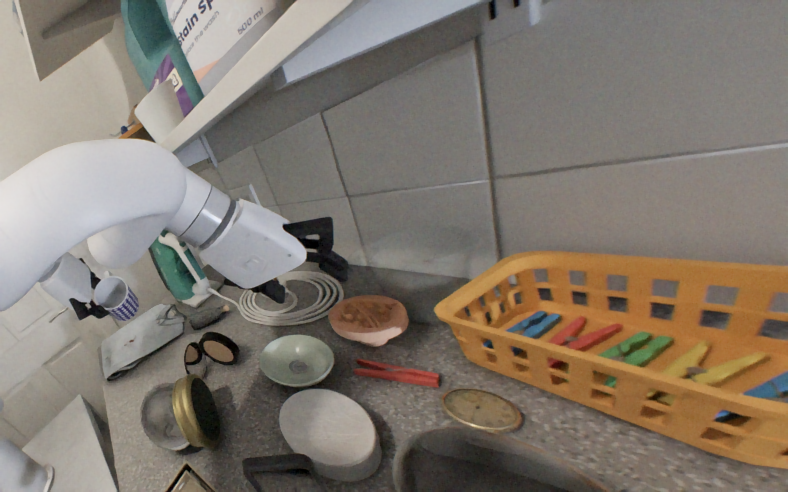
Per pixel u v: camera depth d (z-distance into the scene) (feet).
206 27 0.667
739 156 0.563
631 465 0.598
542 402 0.748
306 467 0.680
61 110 3.252
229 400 1.366
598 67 0.629
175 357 1.934
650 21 0.555
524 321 0.880
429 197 1.073
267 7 0.593
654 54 0.570
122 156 0.587
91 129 3.378
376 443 0.812
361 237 1.450
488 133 0.840
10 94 3.096
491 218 0.955
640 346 0.712
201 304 2.331
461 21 0.760
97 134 3.407
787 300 0.612
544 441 0.693
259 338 1.591
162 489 1.198
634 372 0.557
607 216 0.746
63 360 4.284
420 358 1.011
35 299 3.941
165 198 0.618
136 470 1.359
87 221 0.530
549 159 0.769
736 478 0.525
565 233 0.830
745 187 0.576
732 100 0.537
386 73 0.963
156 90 1.021
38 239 0.525
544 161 0.779
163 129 1.096
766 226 0.583
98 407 4.653
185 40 0.726
